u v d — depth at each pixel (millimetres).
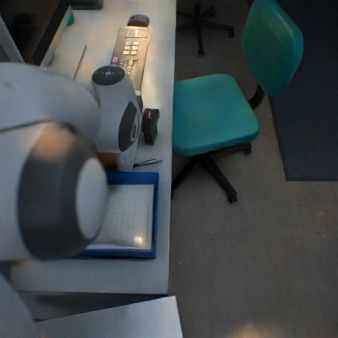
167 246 848
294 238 1600
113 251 793
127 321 721
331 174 1804
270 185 1782
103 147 614
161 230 875
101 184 248
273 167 1850
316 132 1984
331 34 2562
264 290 1463
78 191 222
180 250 1586
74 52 1328
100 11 1535
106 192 258
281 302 1431
